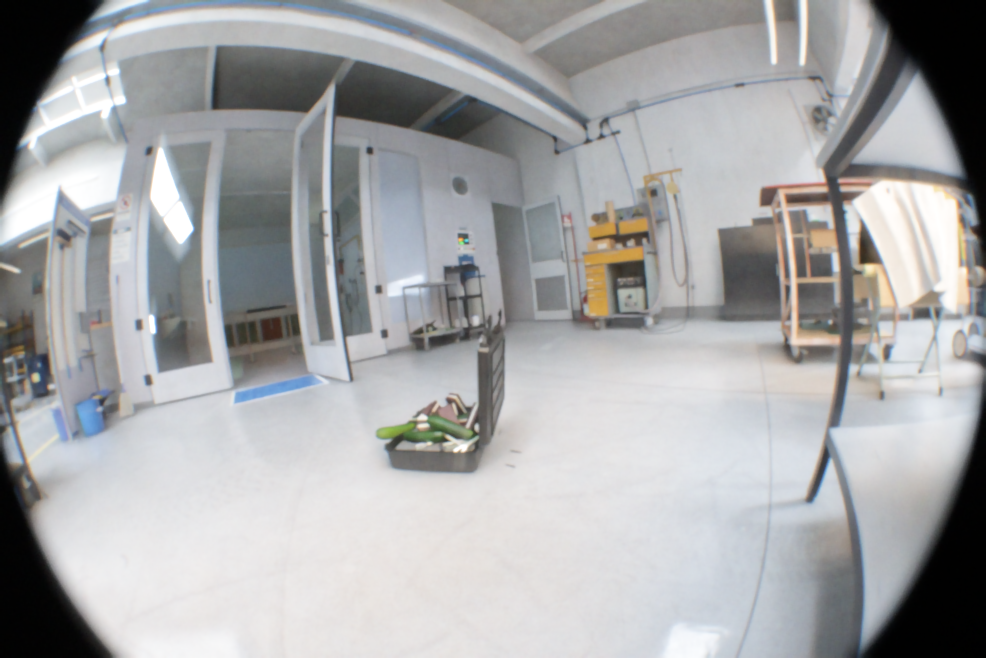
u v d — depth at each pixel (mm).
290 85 3256
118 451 769
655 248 3403
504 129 5567
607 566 495
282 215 5541
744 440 795
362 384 2320
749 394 1118
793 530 349
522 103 3287
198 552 426
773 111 2190
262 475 926
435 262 4174
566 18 2767
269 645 248
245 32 1117
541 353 2785
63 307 684
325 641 307
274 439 1279
